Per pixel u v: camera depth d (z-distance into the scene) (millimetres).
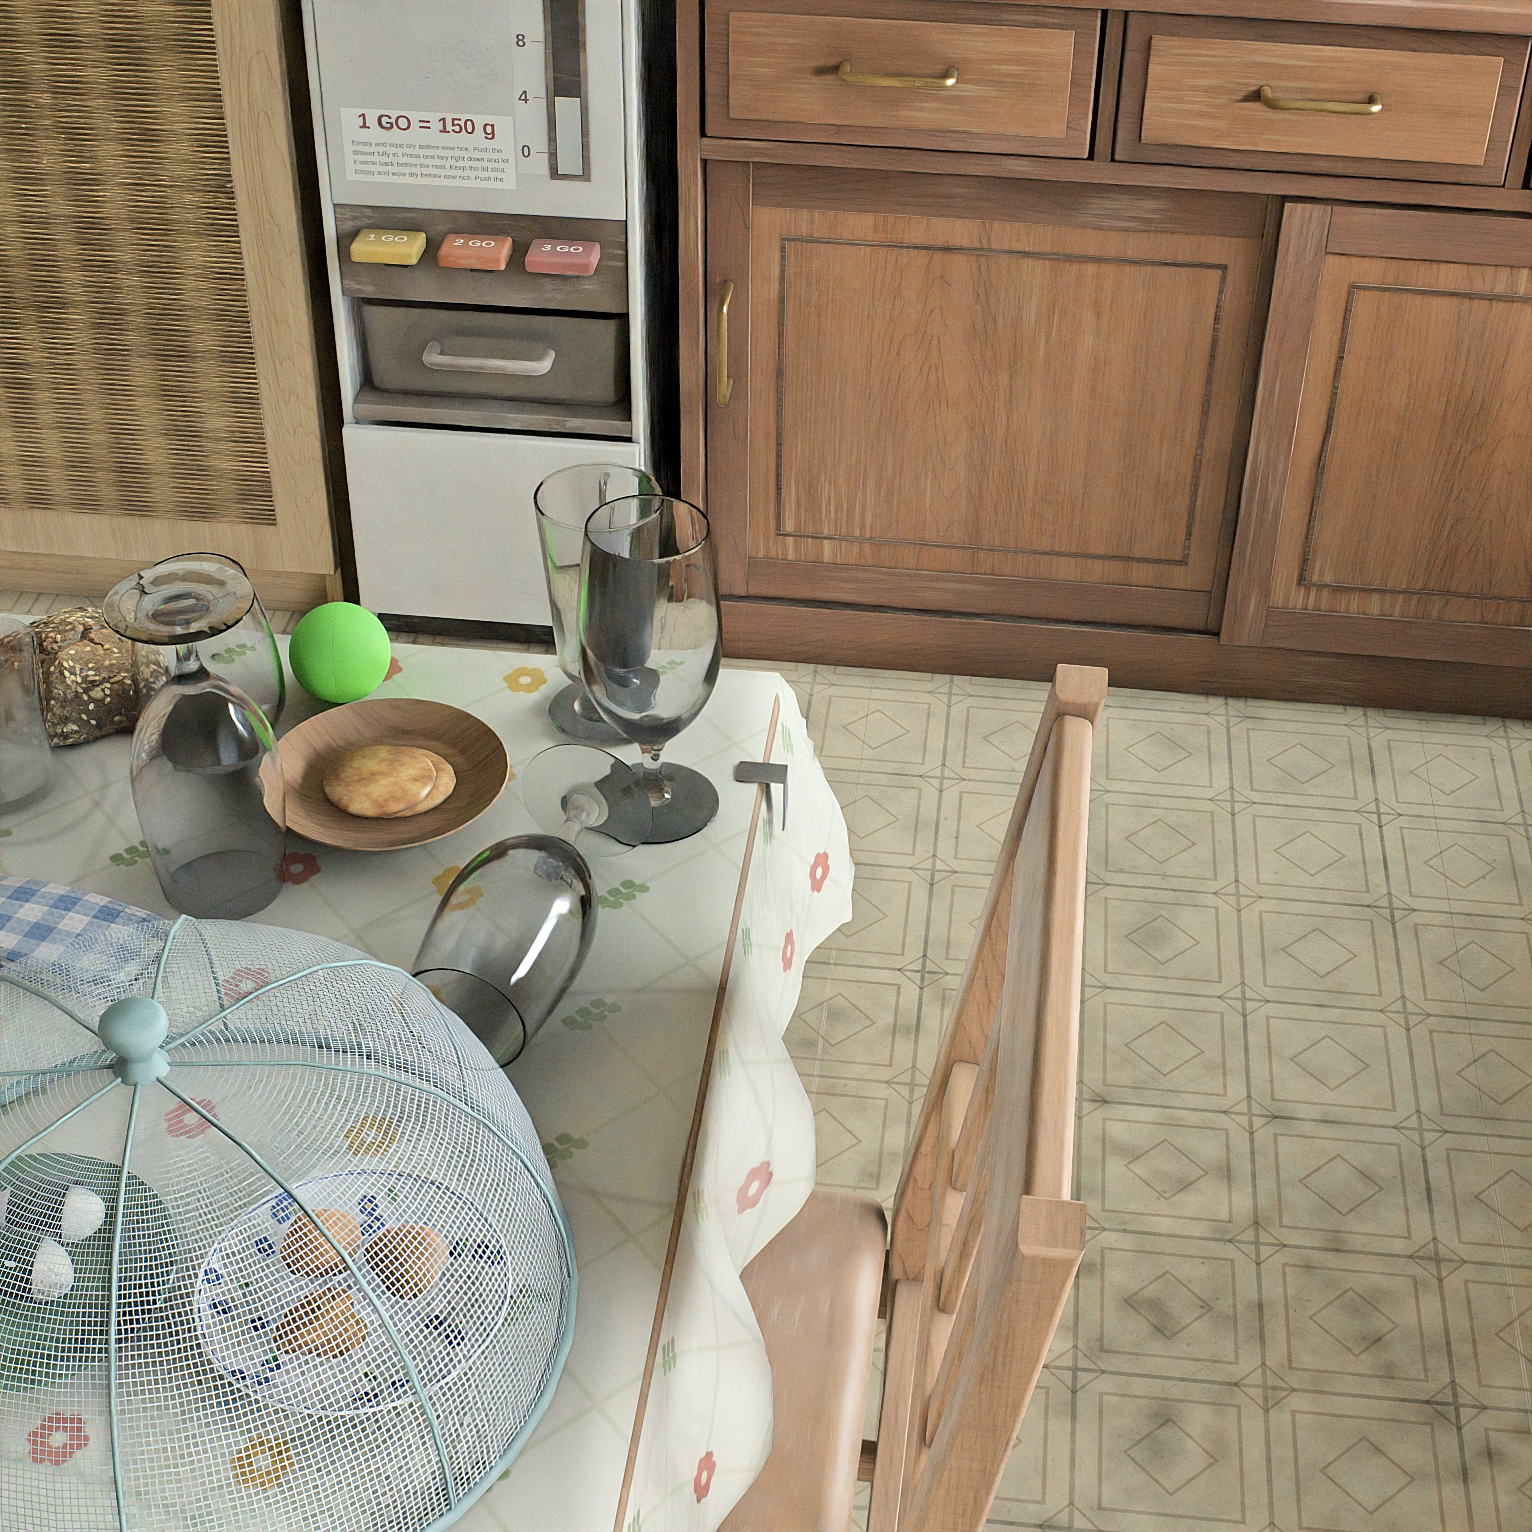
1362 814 2490
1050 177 2291
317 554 2651
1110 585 2592
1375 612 2551
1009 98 2239
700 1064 1200
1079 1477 1837
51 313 2500
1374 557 2511
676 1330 1104
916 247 2380
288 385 2524
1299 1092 2169
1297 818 2483
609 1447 1017
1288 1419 1882
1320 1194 2071
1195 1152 2109
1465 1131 2132
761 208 2376
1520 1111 2152
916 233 2373
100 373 2538
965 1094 1356
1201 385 2438
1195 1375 1915
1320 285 2333
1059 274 2382
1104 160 2275
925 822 2470
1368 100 2200
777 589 2644
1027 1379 972
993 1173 1080
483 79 2283
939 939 2327
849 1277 1439
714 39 2240
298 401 2535
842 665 2686
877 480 2549
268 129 2350
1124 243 2354
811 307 2435
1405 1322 1960
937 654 2662
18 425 2589
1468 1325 1958
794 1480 1324
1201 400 2448
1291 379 2395
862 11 2208
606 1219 1118
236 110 2342
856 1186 2072
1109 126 2254
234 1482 999
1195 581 2580
